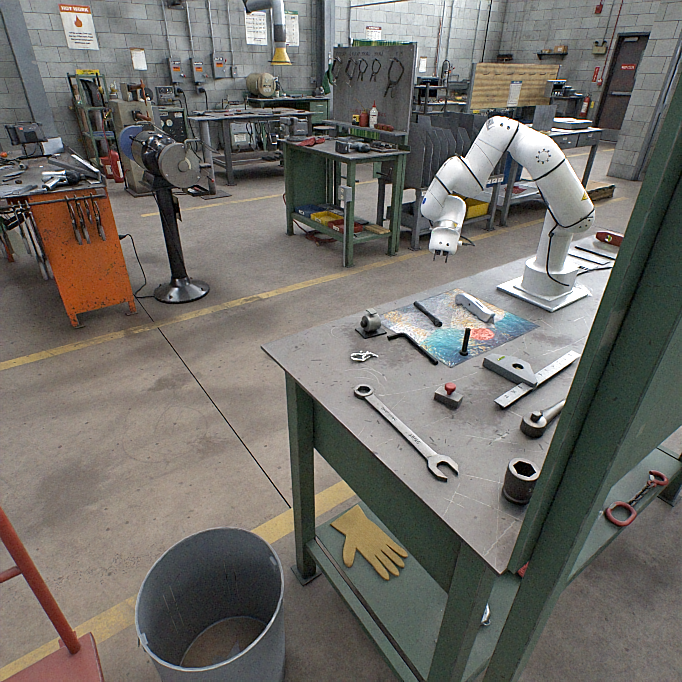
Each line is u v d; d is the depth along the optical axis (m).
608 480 0.481
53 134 7.078
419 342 1.106
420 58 10.710
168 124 7.420
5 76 6.693
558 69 5.376
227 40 8.186
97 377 2.467
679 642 1.372
